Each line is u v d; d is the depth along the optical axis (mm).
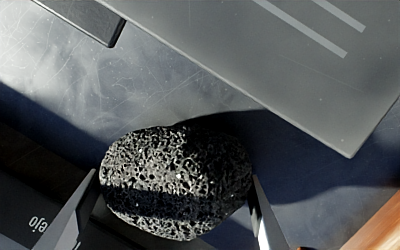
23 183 184
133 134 168
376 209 188
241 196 160
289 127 179
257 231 153
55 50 185
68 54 185
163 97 185
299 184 190
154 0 91
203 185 146
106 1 92
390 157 176
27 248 177
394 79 90
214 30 91
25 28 183
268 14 89
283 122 179
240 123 183
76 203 149
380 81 91
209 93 180
